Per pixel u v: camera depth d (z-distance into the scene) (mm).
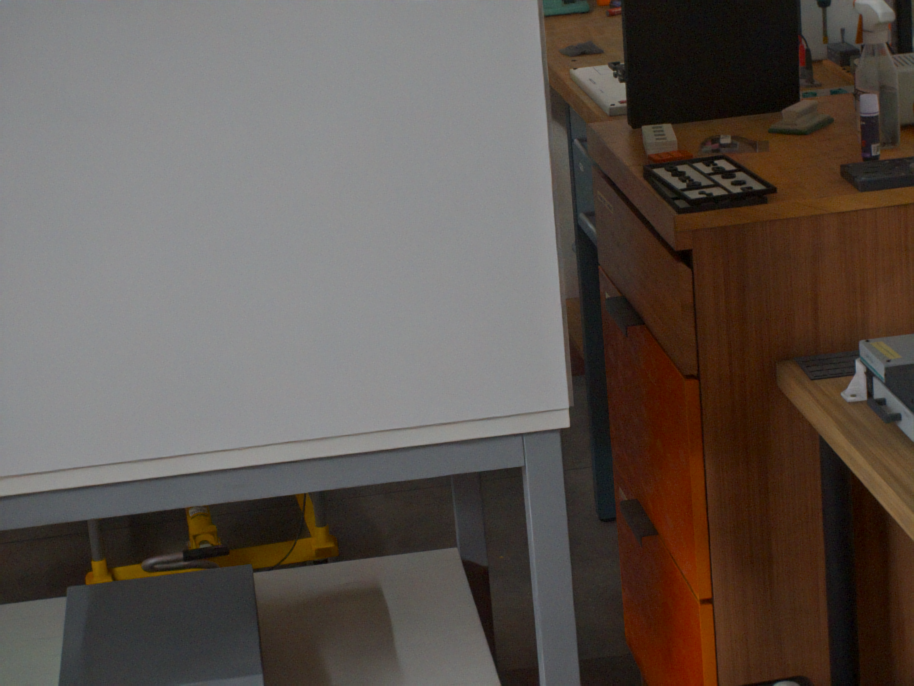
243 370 2781
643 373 3530
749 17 3616
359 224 2748
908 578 3355
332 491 5055
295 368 2788
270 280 2755
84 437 2783
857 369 3064
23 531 4992
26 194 2696
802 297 3219
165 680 3397
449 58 2706
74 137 2684
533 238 2776
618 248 3608
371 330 2785
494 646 4077
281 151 2714
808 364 3196
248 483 2838
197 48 2671
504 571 4563
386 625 3783
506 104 2728
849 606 3273
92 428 2781
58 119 2676
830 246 3204
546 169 2755
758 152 3455
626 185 3463
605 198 3664
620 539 3920
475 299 2789
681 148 3522
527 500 2898
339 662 3667
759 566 3320
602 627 4281
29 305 2732
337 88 2701
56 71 2661
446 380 2812
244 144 2707
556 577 2915
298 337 2778
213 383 2782
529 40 2710
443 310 2788
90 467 2800
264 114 2700
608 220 3664
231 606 3628
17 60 2653
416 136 2727
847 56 4162
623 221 3539
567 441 5221
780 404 3258
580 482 4977
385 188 2740
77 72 2664
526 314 2801
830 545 3251
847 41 4266
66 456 2787
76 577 4725
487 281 2784
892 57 3565
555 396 2833
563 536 2901
